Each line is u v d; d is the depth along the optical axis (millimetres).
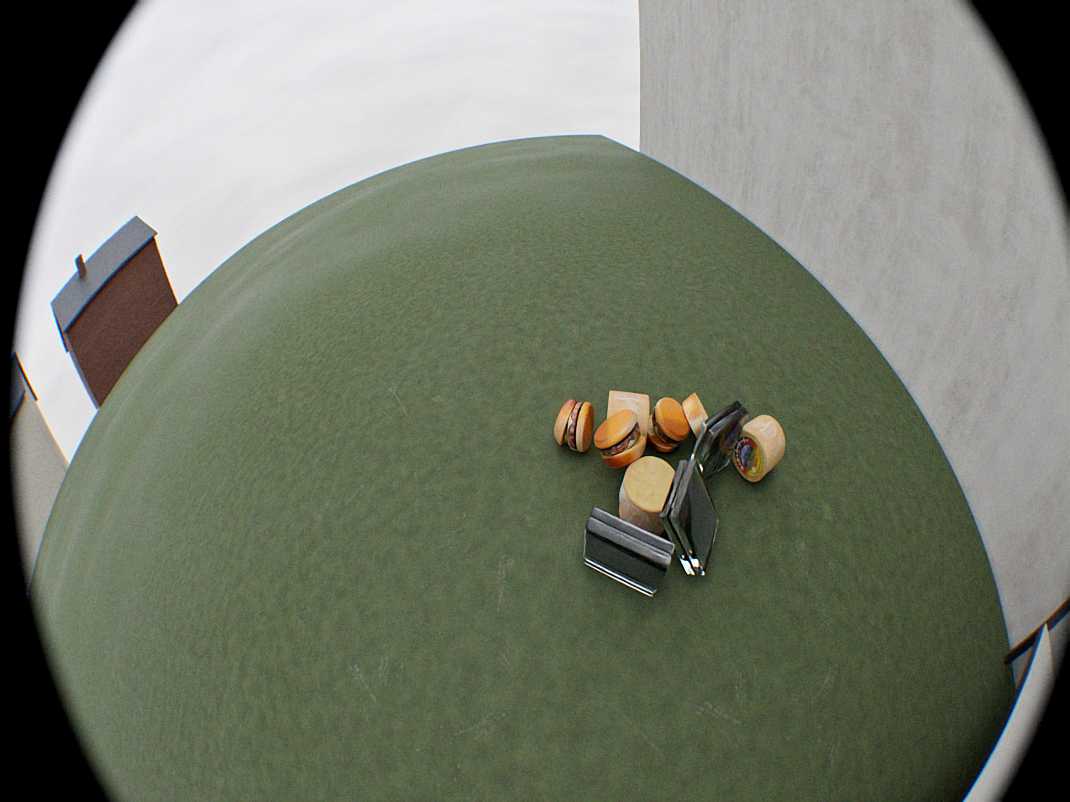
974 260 328
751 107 1815
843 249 1230
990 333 311
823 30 663
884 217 835
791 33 944
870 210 925
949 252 465
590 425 780
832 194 1207
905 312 826
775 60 1254
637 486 606
